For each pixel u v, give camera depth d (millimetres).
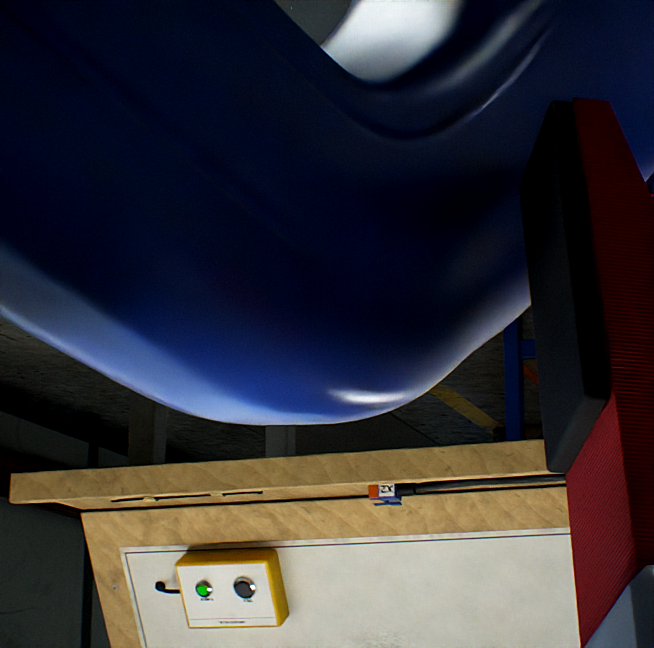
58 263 104
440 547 2010
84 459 5231
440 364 141
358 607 2073
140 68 102
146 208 104
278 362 121
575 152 136
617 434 119
